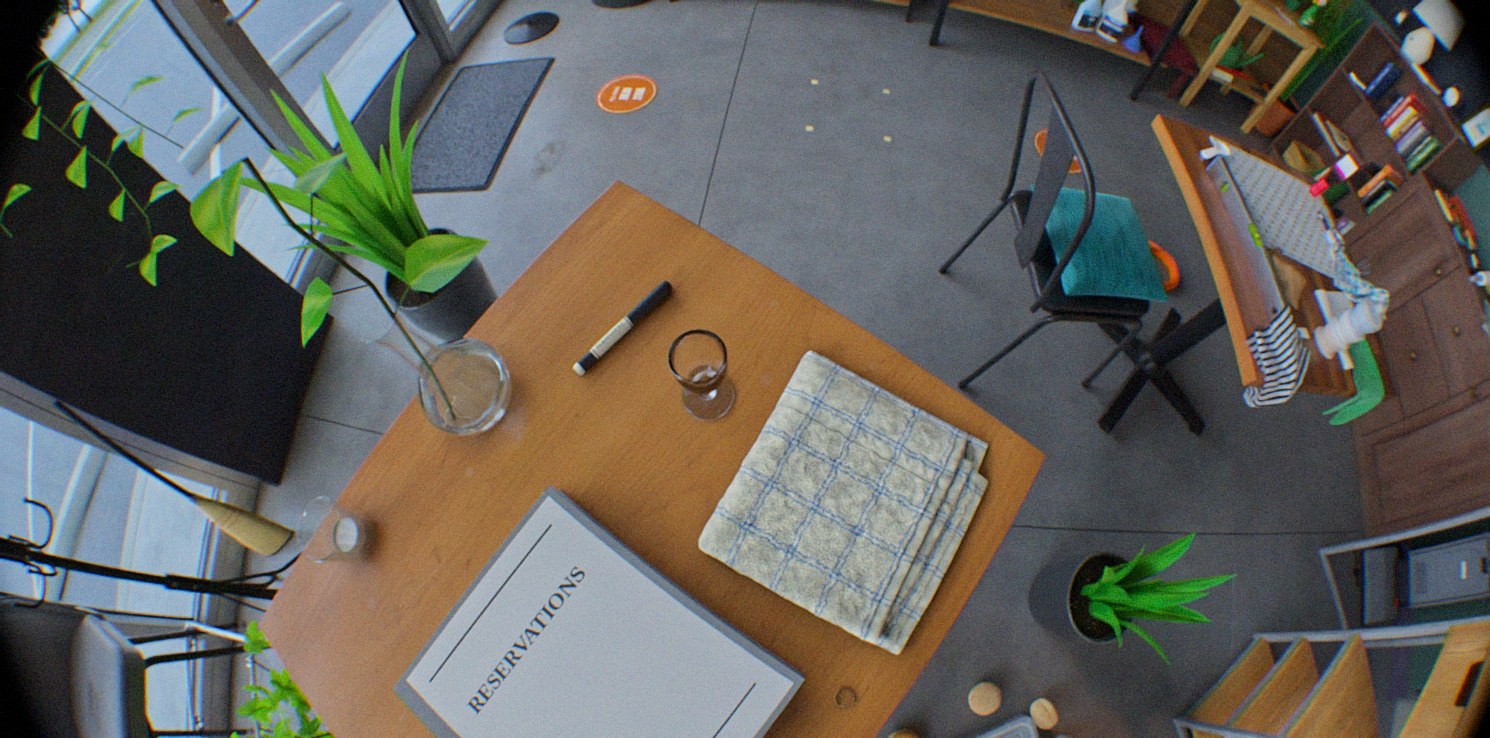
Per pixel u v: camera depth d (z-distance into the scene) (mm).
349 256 1726
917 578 469
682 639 431
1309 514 1328
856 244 1692
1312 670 916
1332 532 1295
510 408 537
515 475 512
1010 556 1346
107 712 442
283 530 1309
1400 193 1068
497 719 390
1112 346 1568
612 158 1838
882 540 474
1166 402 1497
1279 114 1875
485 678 405
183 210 889
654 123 1900
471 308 1383
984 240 1705
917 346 1566
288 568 1307
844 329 566
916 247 1690
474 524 494
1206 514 1359
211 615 1115
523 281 591
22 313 415
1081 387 1518
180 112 646
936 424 518
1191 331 1238
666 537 492
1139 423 1473
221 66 922
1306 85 1761
